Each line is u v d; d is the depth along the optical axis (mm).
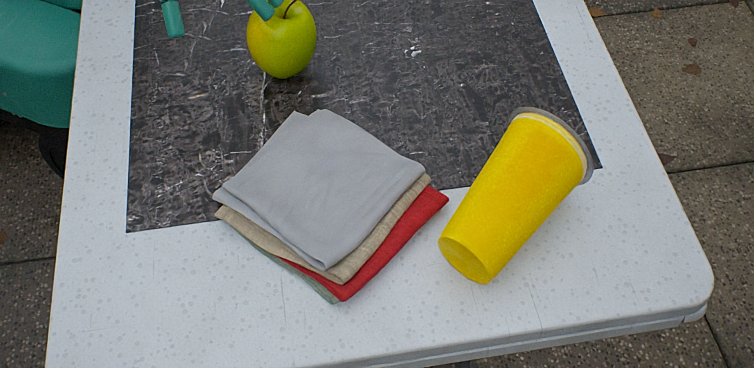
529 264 702
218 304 675
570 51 867
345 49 863
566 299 681
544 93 826
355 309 673
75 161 767
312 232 694
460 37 876
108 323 663
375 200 712
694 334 1476
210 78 834
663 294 684
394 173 731
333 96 820
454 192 749
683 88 1862
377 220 701
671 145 1755
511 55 860
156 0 909
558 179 675
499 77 839
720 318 1497
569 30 888
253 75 837
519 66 849
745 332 1480
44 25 1417
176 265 698
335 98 818
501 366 1433
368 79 835
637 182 758
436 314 671
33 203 1644
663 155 1736
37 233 1599
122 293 680
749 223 1630
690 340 1468
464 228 653
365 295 681
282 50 776
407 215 715
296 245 684
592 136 793
